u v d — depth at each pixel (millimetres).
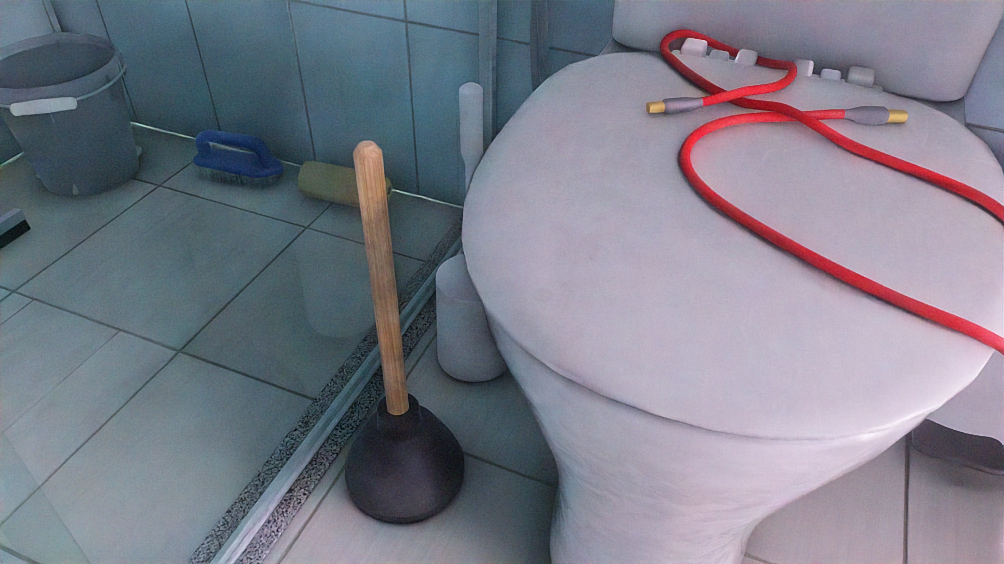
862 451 433
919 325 429
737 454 426
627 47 800
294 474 853
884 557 796
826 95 629
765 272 458
